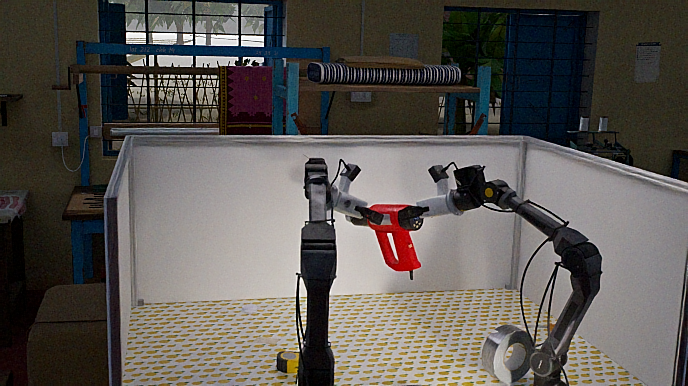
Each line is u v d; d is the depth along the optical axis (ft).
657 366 6.990
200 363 7.344
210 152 8.723
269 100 16.732
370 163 9.133
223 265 8.999
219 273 9.007
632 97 19.945
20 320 16.551
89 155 17.183
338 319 8.574
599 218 7.882
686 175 20.745
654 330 7.024
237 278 9.063
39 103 16.747
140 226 8.717
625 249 7.446
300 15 17.650
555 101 20.298
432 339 8.083
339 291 9.355
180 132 17.172
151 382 6.922
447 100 11.181
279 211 9.015
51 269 17.461
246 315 8.617
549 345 6.453
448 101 11.164
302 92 17.991
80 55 16.597
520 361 7.166
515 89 19.964
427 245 9.479
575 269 6.195
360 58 10.022
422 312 8.865
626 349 7.456
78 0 16.537
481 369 7.386
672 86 20.146
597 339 7.955
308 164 6.719
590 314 8.079
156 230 8.762
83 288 11.242
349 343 7.917
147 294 8.879
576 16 19.909
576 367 7.494
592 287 6.212
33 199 17.091
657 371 6.991
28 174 16.969
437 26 18.425
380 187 9.215
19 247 16.771
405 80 10.097
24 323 16.391
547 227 6.388
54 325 9.844
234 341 7.886
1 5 16.221
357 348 7.797
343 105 18.269
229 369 7.231
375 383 7.025
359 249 9.307
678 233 6.674
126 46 16.785
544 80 20.072
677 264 6.694
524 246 9.540
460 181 6.863
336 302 9.115
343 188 7.095
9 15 16.290
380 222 7.274
